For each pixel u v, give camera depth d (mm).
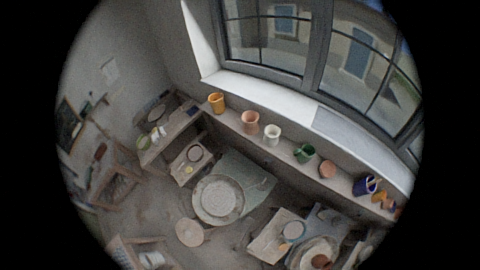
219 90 780
